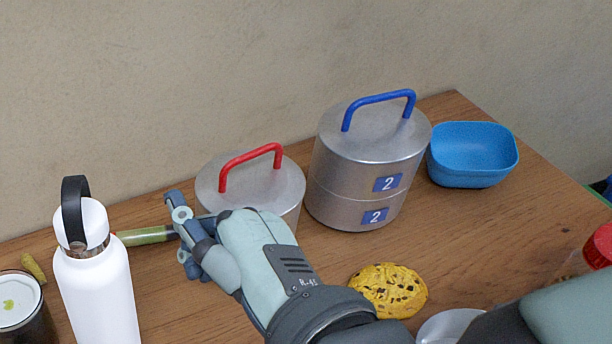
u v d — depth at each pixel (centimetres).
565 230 68.0
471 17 76.2
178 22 64.5
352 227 71.7
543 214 69.8
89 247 48.0
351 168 64.8
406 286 65.7
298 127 82.6
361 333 28.8
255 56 71.0
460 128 75.5
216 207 62.7
